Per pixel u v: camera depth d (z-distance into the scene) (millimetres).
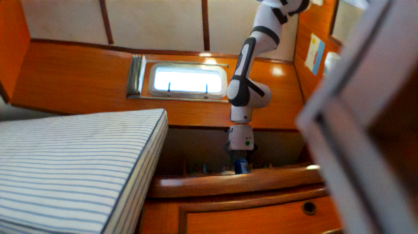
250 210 511
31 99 1022
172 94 1210
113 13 1144
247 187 560
